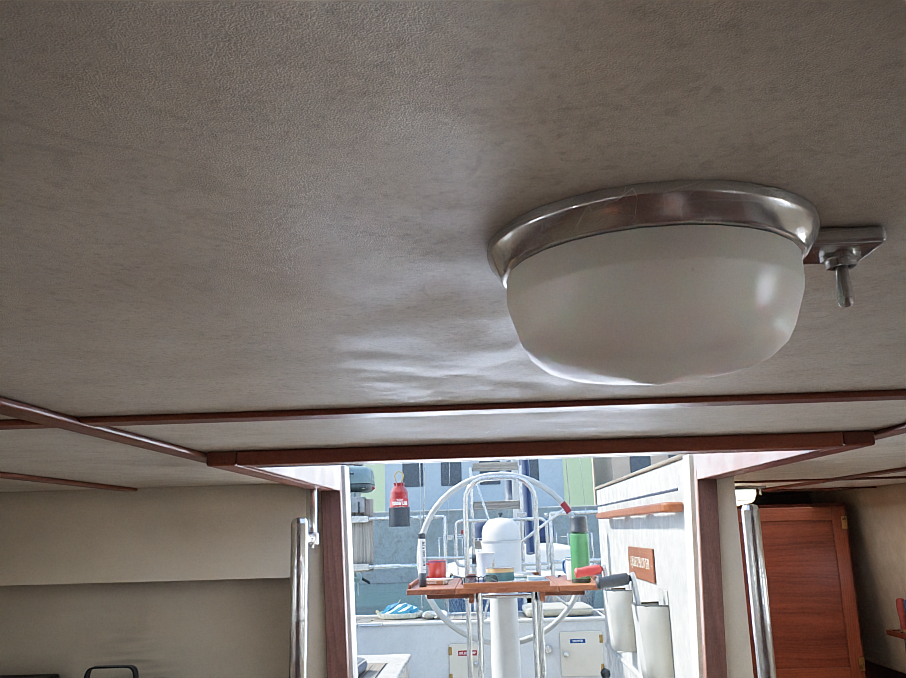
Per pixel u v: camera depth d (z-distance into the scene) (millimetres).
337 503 1845
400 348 537
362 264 368
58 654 1980
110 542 1863
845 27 201
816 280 413
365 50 205
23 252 340
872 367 654
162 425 865
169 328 469
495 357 574
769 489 2869
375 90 224
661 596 2407
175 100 226
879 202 313
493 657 4043
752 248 295
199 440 1007
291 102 229
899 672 3519
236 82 218
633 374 329
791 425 1034
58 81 215
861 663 3067
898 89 231
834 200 310
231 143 251
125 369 577
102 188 280
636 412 873
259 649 1968
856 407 885
